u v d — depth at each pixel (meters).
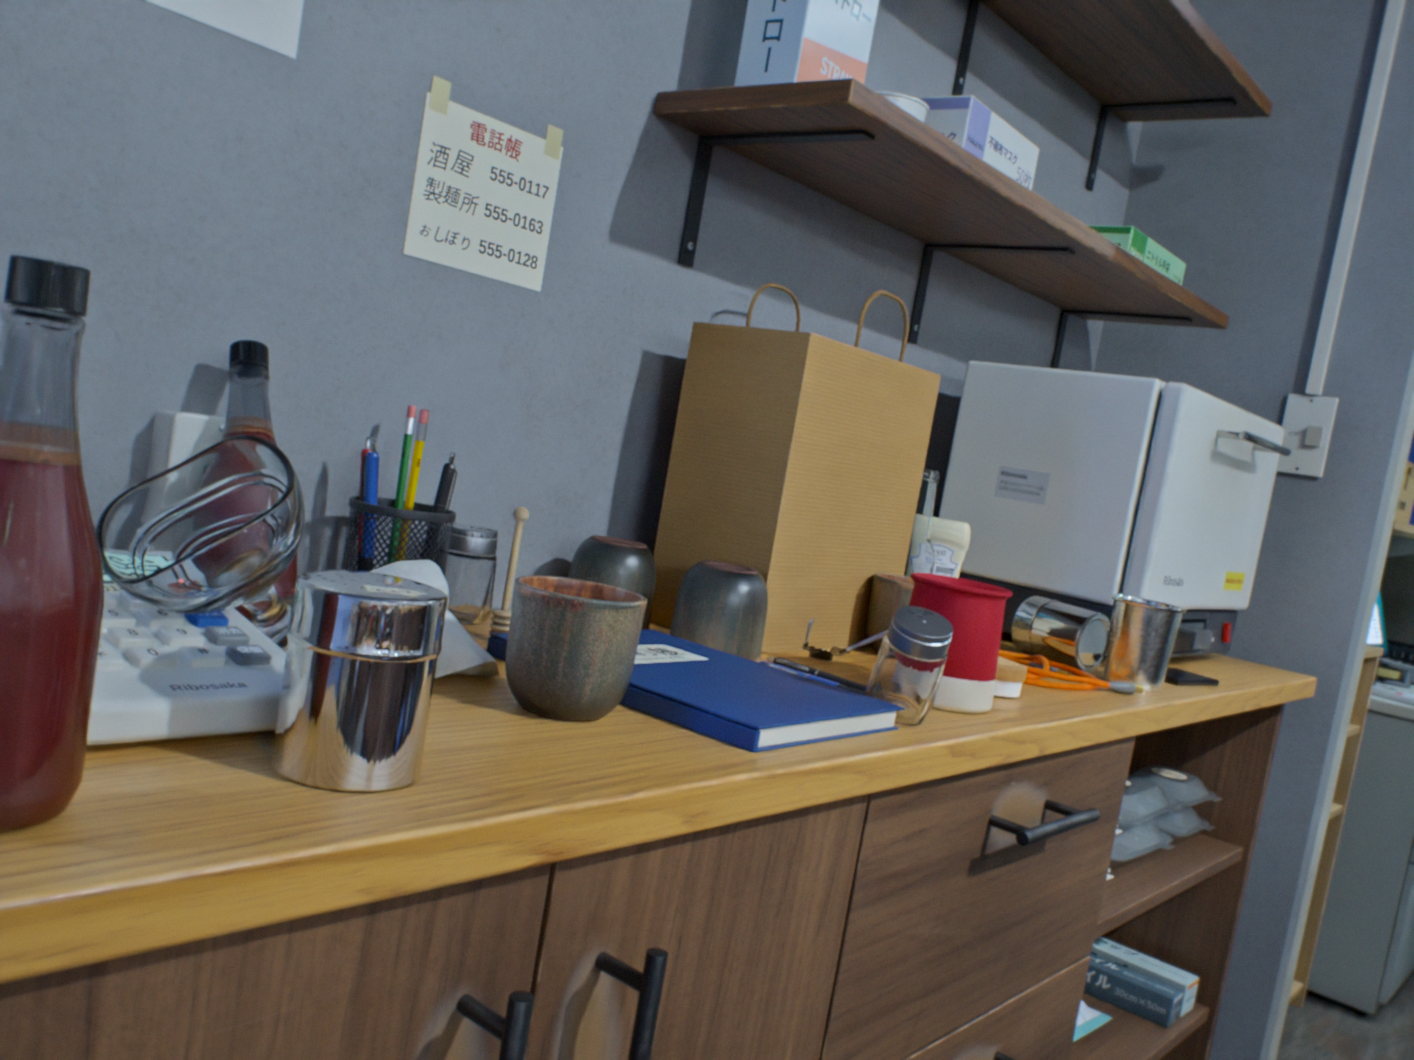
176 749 0.574
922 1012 0.978
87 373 0.815
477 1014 0.569
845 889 0.845
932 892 0.952
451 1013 0.578
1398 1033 2.699
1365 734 2.766
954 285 1.653
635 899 0.669
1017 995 1.134
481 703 0.763
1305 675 1.757
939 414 1.686
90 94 0.785
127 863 0.439
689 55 1.190
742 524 1.137
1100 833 1.221
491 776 0.617
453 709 0.736
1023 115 1.712
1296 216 1.860
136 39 0.800
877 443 1.227
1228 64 1.649
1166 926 1.858
